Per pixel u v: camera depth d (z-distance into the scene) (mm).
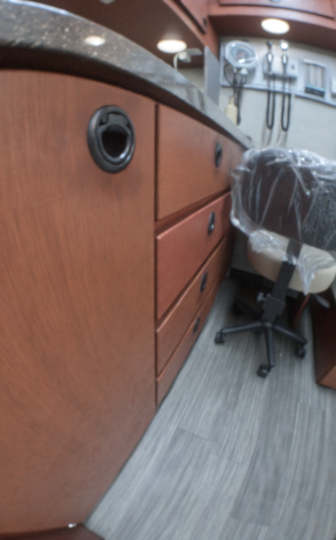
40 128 88
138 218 225
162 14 253
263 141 872
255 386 826
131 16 259
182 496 505
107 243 193
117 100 125
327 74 409
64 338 179
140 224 233
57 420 195
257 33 394
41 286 140
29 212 111
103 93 110
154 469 581
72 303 176
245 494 491
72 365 199
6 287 113
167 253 329
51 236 134
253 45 478
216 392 815
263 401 767
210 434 677
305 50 370
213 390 823
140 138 173
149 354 399
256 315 1006
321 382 759
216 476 553
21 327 133
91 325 211
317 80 459
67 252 153
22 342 136
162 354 479
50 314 156
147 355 390
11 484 137
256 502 461
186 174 296
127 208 201
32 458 165
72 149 117
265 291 1373
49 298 151
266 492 483
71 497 264
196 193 361
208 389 827
